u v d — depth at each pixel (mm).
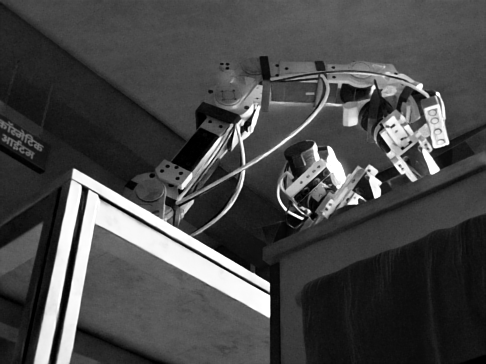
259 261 4865
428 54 3897
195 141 1183
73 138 3914
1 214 5027
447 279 690
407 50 3875
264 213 4819
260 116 4269
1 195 4861
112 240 862
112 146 3964
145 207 1101
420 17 3705
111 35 3798
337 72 1232
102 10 3673
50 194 849
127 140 3992
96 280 1007
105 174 4689
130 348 1170
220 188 4525
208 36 3802
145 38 3813
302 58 3919
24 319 751
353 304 741
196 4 3643
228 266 985
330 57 3914
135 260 896
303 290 795
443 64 3953
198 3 3638
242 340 1148
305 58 3919
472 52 3886
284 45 3849
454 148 4372
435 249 710
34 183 4761
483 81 4050
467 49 3870
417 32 3781
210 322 1102
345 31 3775
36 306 758
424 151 1151
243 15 3695
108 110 3963
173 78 4034
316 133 4383
